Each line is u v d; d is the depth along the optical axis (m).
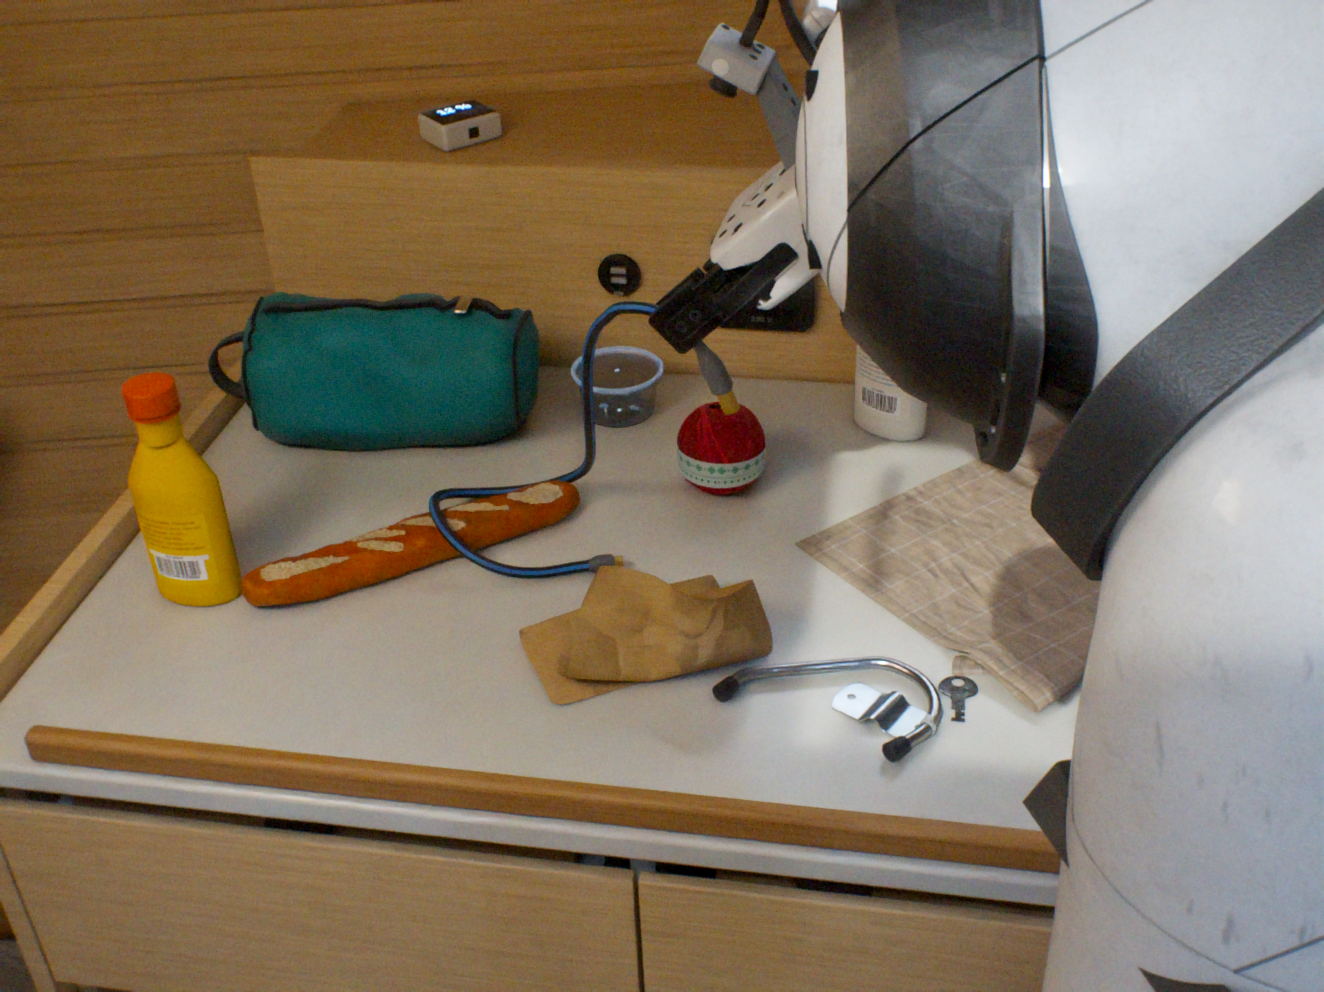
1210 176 0.283
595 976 0.934
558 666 0.937
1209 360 0.275
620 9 1.419
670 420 1.219
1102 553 0.347
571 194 1.212
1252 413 0.270
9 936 1.471
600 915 0.901
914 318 0.307
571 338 1.287
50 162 1.450
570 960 0.930
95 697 0.955
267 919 0.961
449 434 1.162
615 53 1.438
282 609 1.026
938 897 0.880
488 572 1.054
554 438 1.201
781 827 0.823
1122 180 0.286
